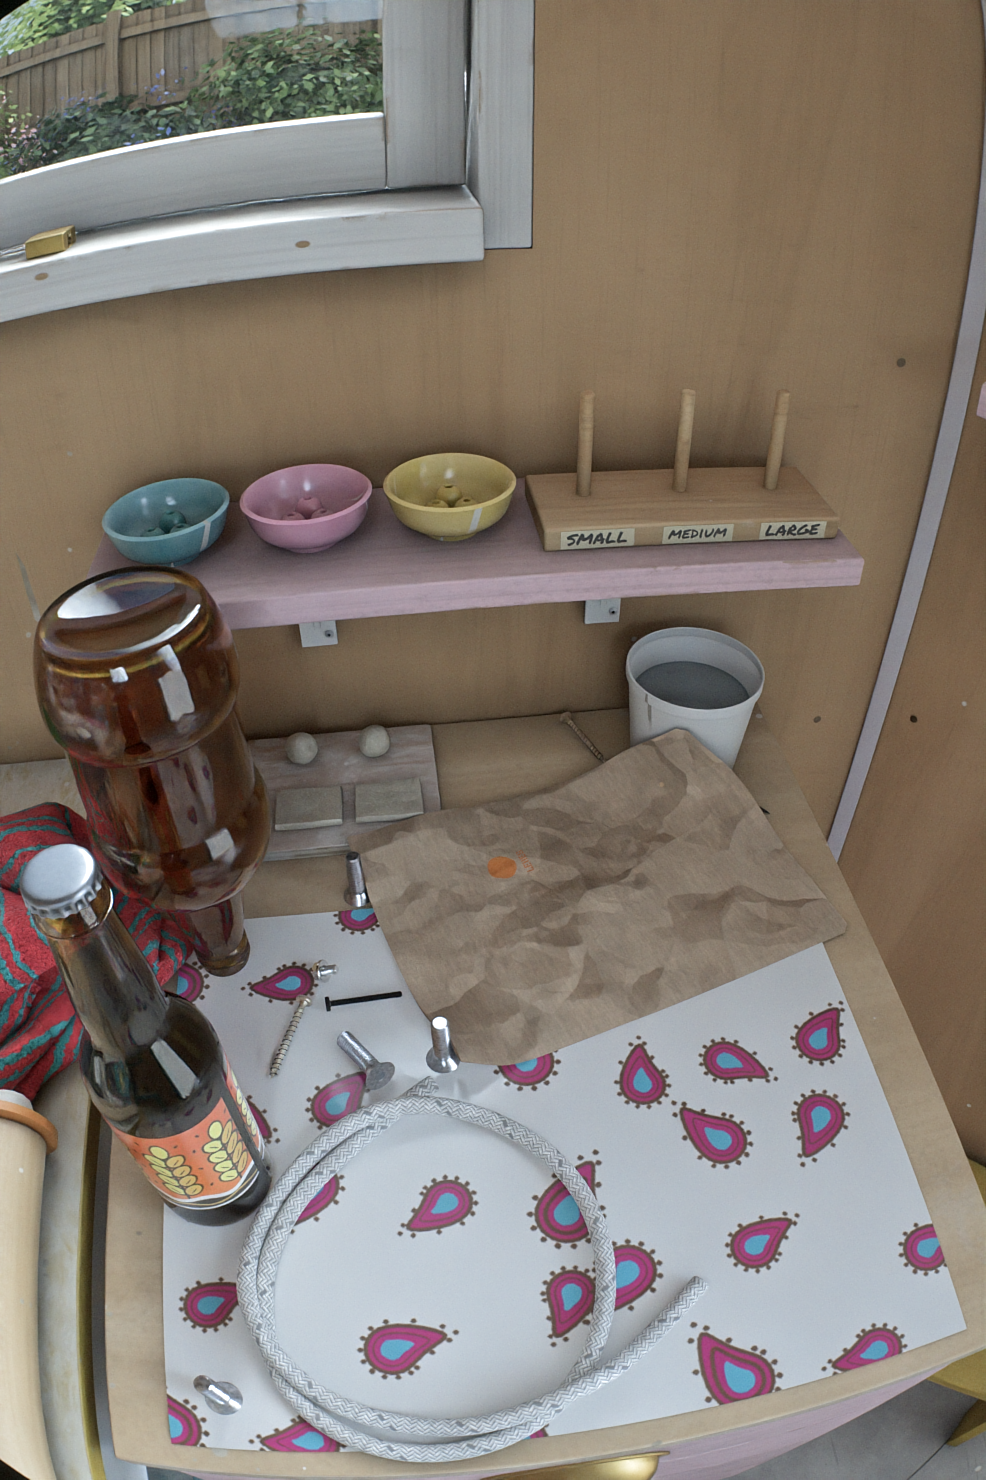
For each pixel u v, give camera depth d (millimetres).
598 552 515
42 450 526
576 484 533
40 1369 348
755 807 622
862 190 485
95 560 516
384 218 447
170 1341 373
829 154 469
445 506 515
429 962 545
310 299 497
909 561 665
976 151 466
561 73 428
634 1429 349
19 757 673
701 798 631
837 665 725
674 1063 496
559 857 606
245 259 449
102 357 496
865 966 541
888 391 577
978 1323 370
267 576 498
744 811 623
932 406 587
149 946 517
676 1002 523
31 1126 418
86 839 553
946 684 700
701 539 520
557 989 531
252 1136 406
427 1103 462
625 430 577
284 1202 430
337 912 573
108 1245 409
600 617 656
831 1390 355
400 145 472
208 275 451
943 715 716
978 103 442
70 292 441
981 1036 860
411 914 571
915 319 544
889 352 558
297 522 482
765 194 485
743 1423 347
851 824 833
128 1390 349
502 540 524
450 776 663
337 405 541
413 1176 448
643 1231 425
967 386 566
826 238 505
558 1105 478
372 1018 517
